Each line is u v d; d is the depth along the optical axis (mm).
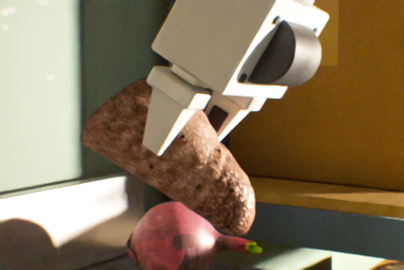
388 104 890
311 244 867
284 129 959
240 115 605
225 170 566
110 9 876
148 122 534
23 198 747
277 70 522
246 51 503
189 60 515
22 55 781
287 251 1230
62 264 794
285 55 520
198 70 513
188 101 509
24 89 786
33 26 790
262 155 978
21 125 787
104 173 887
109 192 842
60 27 819
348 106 915
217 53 508
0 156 769
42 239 771
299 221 871
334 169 931
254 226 900
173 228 729
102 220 836
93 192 822
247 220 574
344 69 913
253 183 940
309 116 941
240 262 1125
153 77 516
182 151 554
